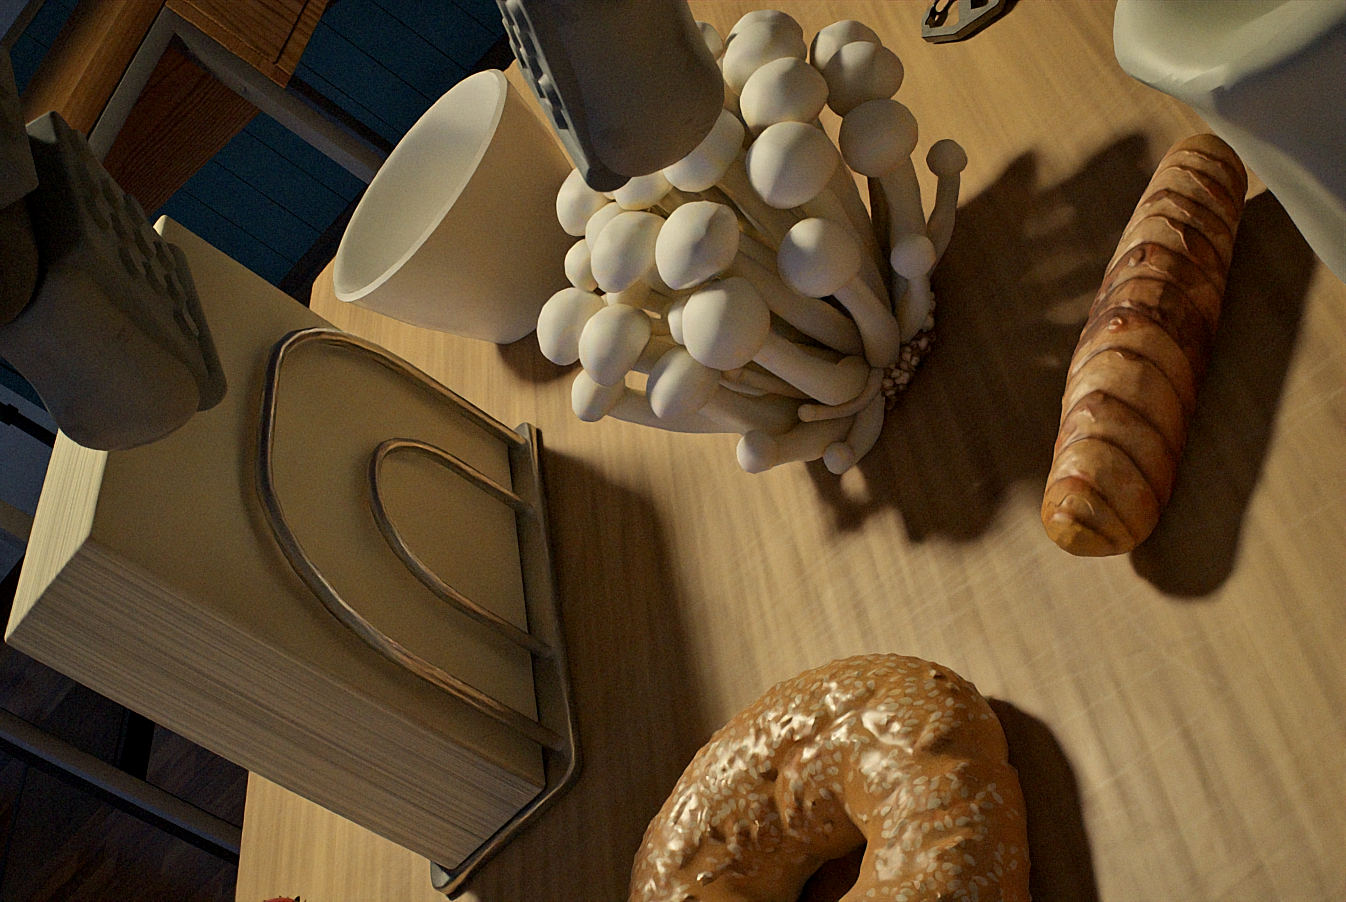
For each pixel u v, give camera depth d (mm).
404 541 413
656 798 368
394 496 440
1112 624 292
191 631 355
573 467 480
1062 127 382
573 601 441
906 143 335
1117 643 289
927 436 362
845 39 364
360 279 560
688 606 398
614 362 348
